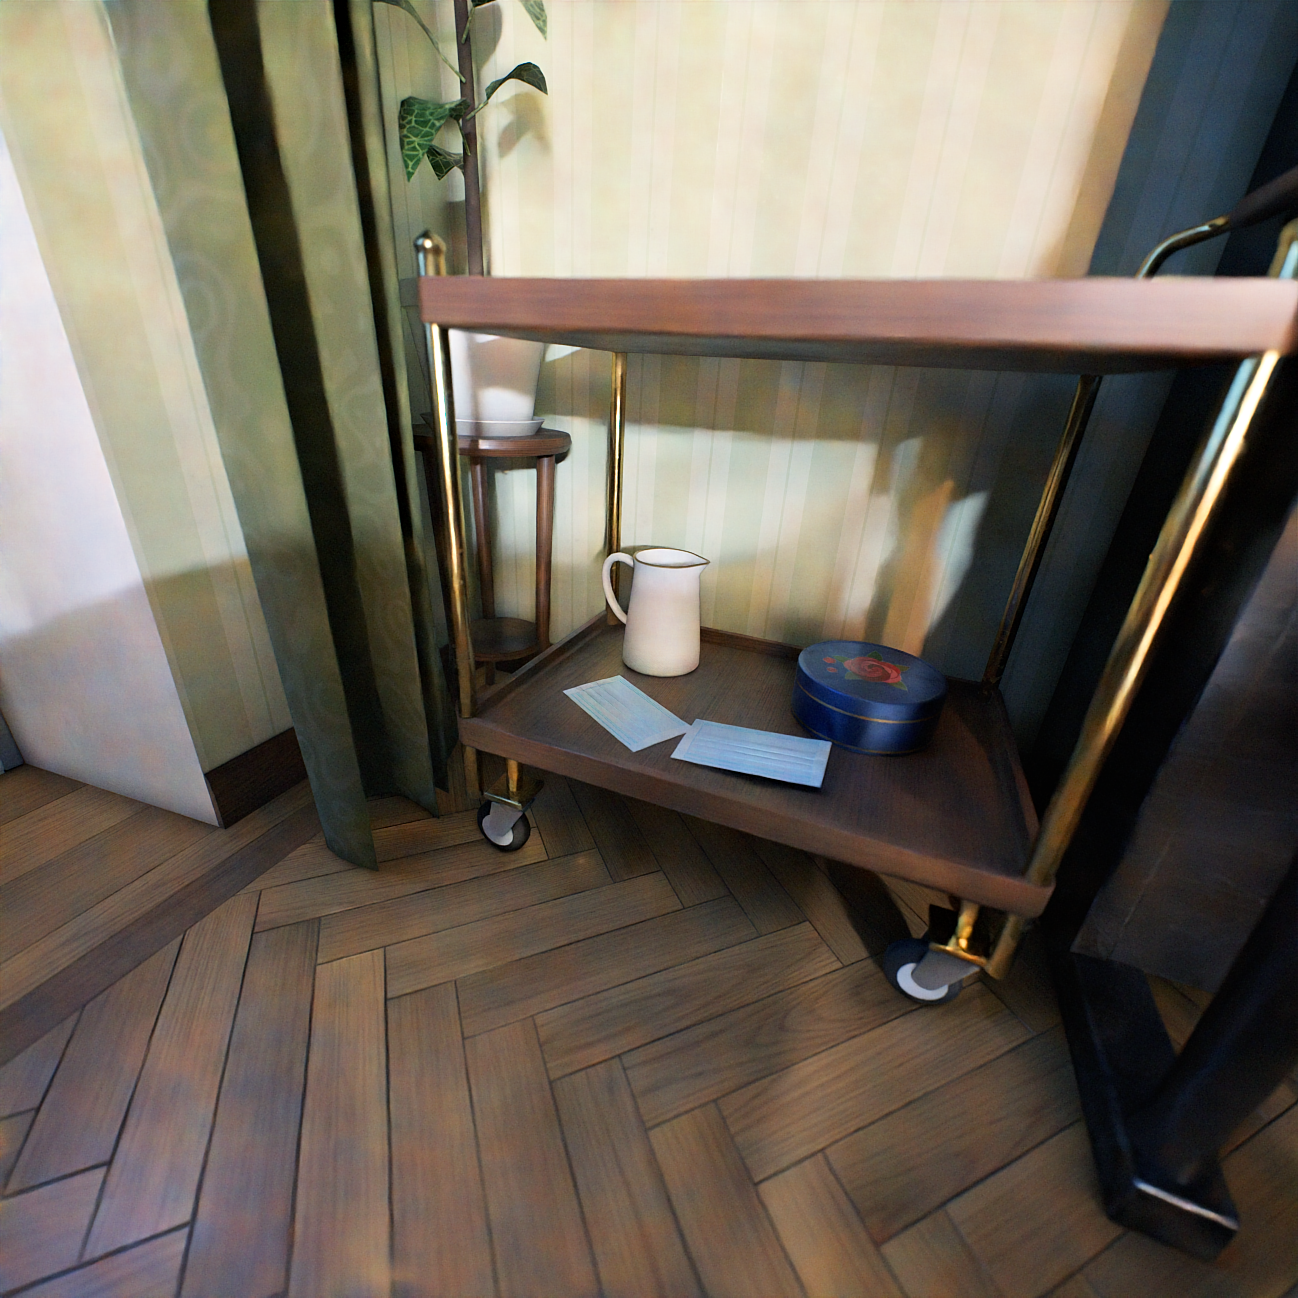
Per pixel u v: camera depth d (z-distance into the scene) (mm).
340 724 676
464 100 706
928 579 934
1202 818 568
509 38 876
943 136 738
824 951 715
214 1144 508
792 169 807
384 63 840
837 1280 453
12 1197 470
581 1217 479
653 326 475
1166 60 649
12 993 616
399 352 650
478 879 786
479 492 1045
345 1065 571
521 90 896
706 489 1013
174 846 808
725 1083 575
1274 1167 536
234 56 534
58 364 605
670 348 686
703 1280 449
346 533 724
